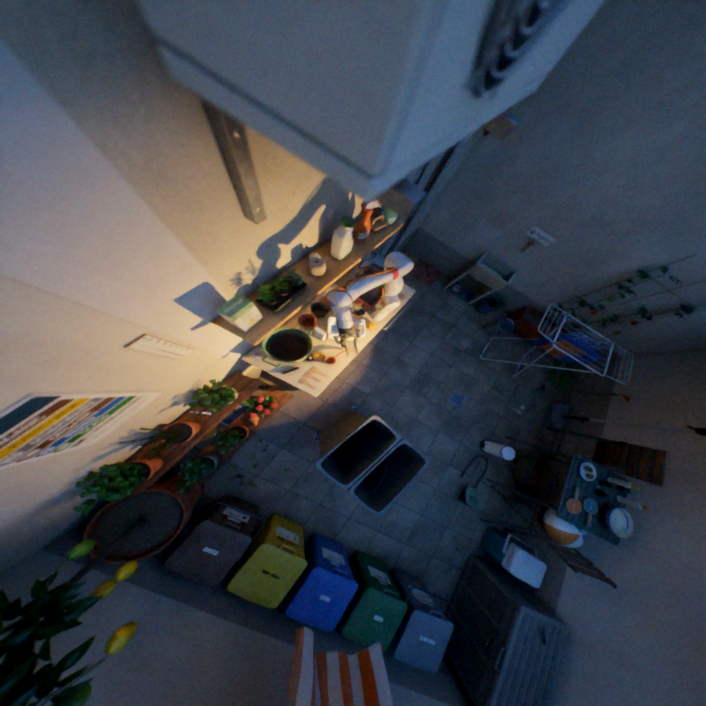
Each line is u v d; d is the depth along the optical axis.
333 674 0.909
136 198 0.341
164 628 1.068
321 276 0.900
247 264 0.669
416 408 2.319
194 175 0.379
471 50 0.180
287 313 0.818
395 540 1.921
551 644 1.522
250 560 1.324
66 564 1.115
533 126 1.444
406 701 1.279
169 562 1.230
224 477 1.729
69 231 0.311
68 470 0.767
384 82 0.154
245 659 1.106
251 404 1.328
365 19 0.134
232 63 0.186
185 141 0.335
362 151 0.201
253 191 0.456
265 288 0.697
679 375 2.227
